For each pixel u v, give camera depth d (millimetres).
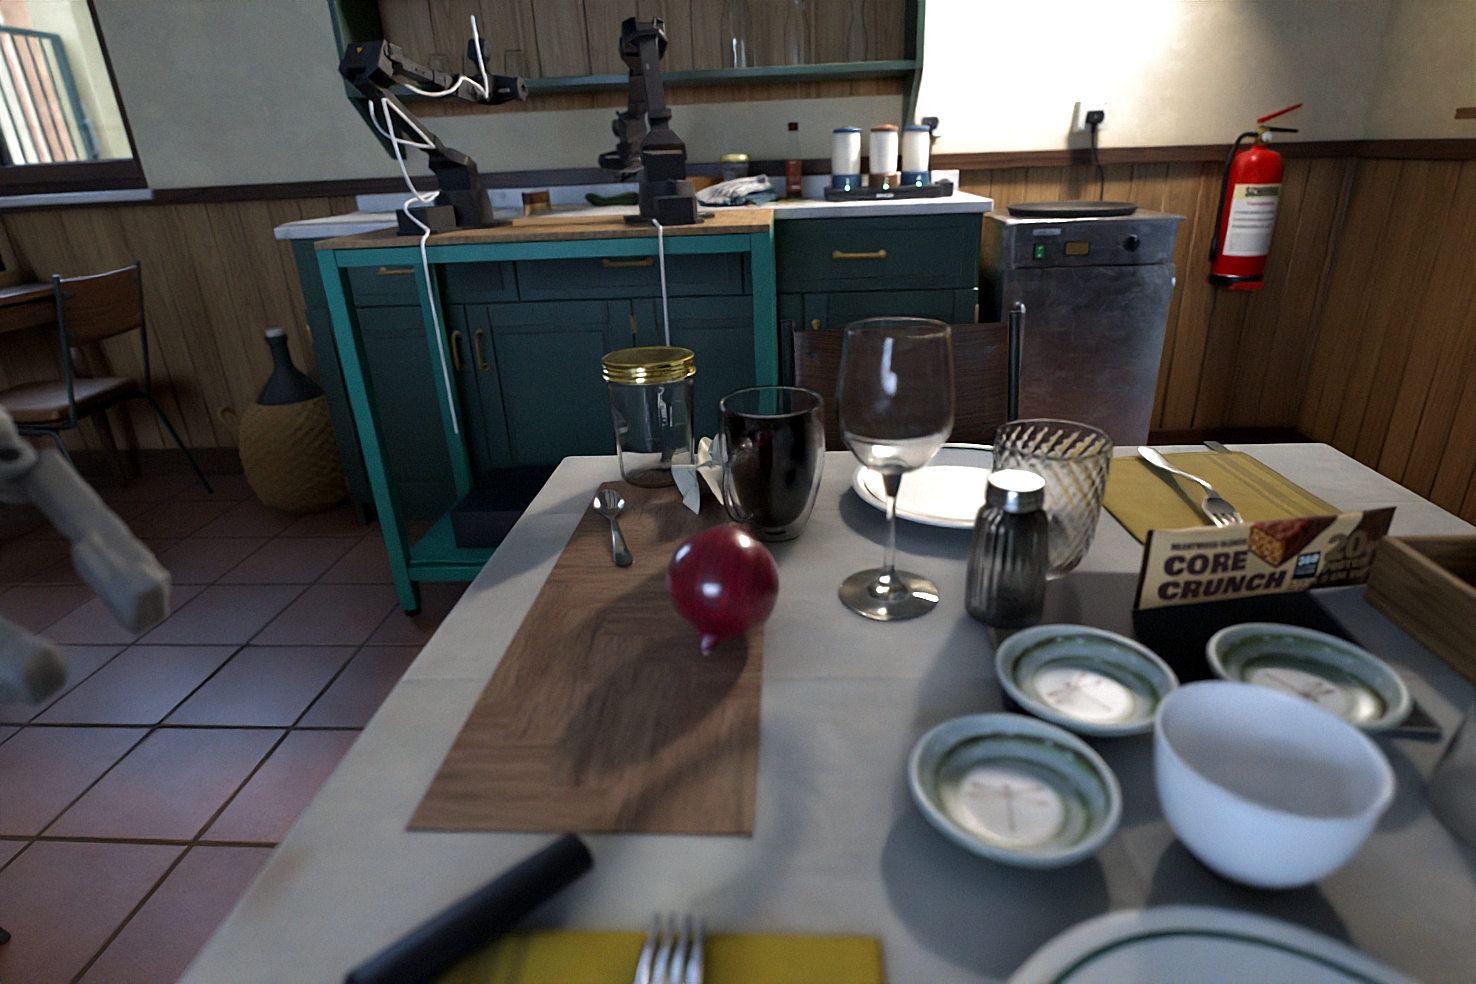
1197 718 379
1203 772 383
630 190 2520
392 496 1904
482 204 1825
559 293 2202
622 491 778
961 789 391
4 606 2149
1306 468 767
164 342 2844
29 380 2930
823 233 2100
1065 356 2239
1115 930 308
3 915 1232
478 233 1685
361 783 423
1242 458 791
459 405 2355
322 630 1979
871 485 735
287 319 2787
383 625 1990
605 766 427
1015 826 369
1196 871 351
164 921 1215
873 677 491
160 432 2987
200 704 1717
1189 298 2599
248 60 2466
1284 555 535
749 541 511
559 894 354
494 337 2269
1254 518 668
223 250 2703
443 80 1723
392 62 1552
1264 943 301
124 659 1888
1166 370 2695
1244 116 2383
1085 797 378
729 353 2247
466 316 2249
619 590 601
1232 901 337
